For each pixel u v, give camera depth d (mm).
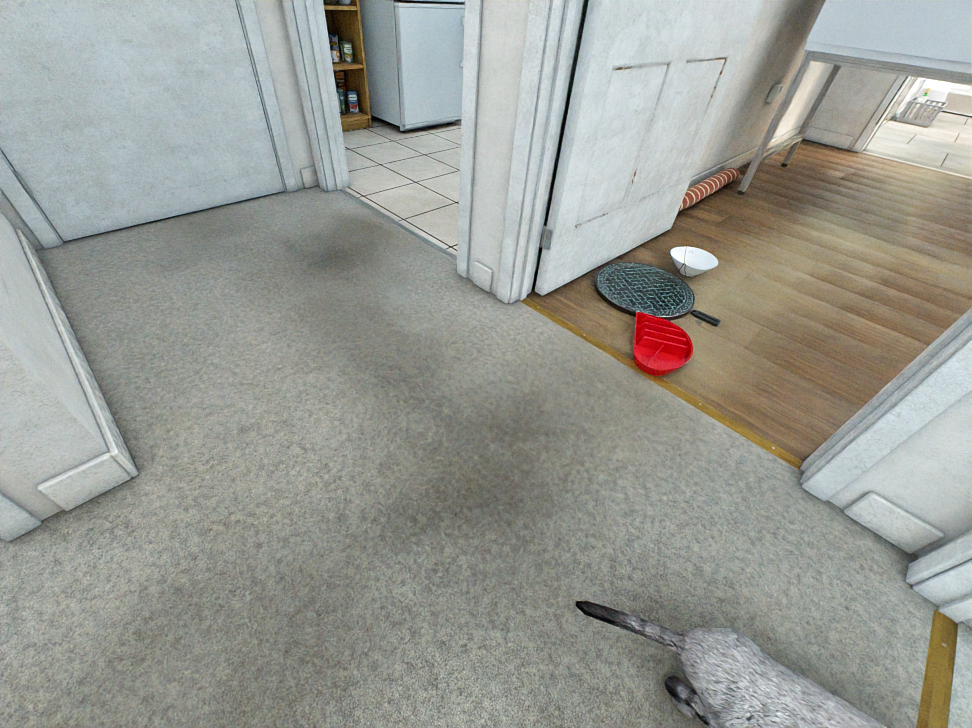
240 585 793
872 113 3303
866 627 814
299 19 1680
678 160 1732
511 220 1322
